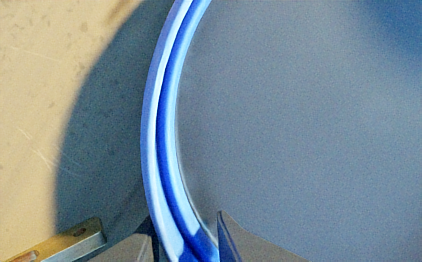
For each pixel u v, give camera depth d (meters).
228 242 0.228
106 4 0.245
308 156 0.272
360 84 0.268
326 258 0.288
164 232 0.235
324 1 0.258
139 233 0.240
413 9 0.266
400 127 0.277
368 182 0.280
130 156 0.262
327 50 0.262
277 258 0.208
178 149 0.262
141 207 0.268
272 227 0.278
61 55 0.246
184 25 0.242
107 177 0.262
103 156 0.259
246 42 0.256
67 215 0.262
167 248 0.237
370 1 0.261
